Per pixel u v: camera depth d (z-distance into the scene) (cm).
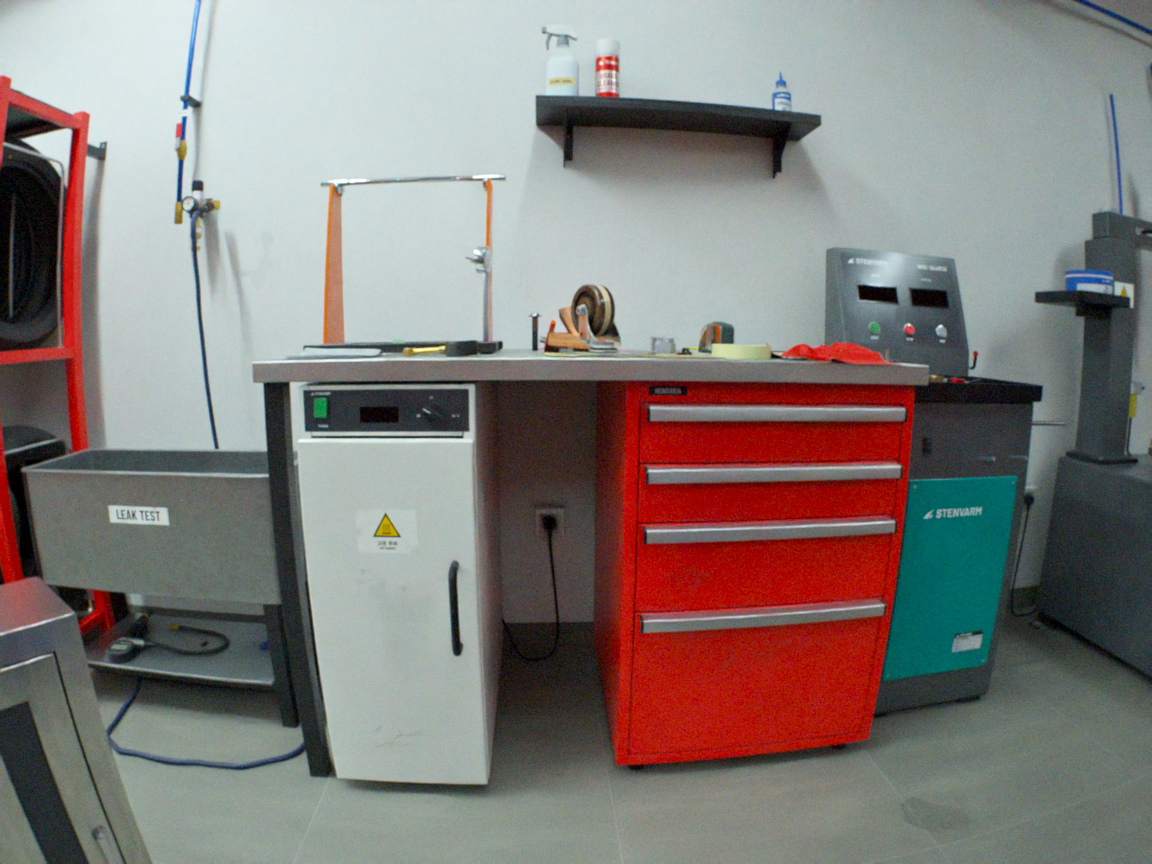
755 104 172.4
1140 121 179.5
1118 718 126.5
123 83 157.9
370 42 162.9
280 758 126.4
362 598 113.5
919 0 169.7
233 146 164.4
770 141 174.2
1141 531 145.3
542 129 170.1
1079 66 175.3
